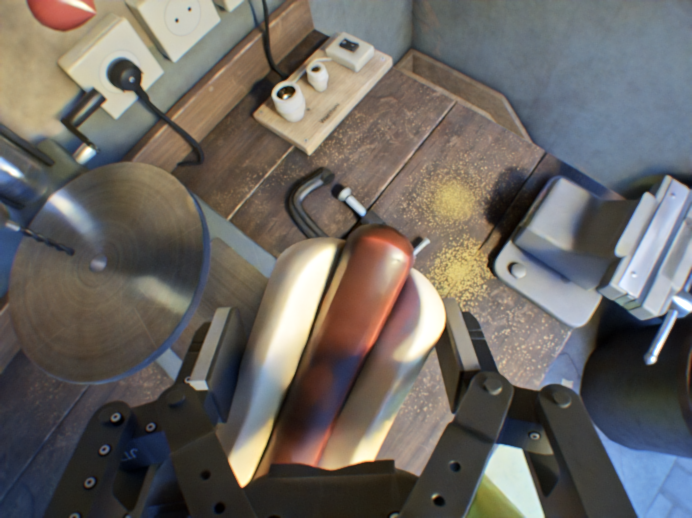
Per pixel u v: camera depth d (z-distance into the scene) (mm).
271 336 126
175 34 430
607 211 396
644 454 1107
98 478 87
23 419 472
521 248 467
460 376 116
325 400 135
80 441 95
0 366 487
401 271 115
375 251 112
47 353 249
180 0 409
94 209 282
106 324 252
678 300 385
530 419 104
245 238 487
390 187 526
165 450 108
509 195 506
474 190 513
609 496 80
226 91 562
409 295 124
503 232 490
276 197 537
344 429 142
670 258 336
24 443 461
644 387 876
